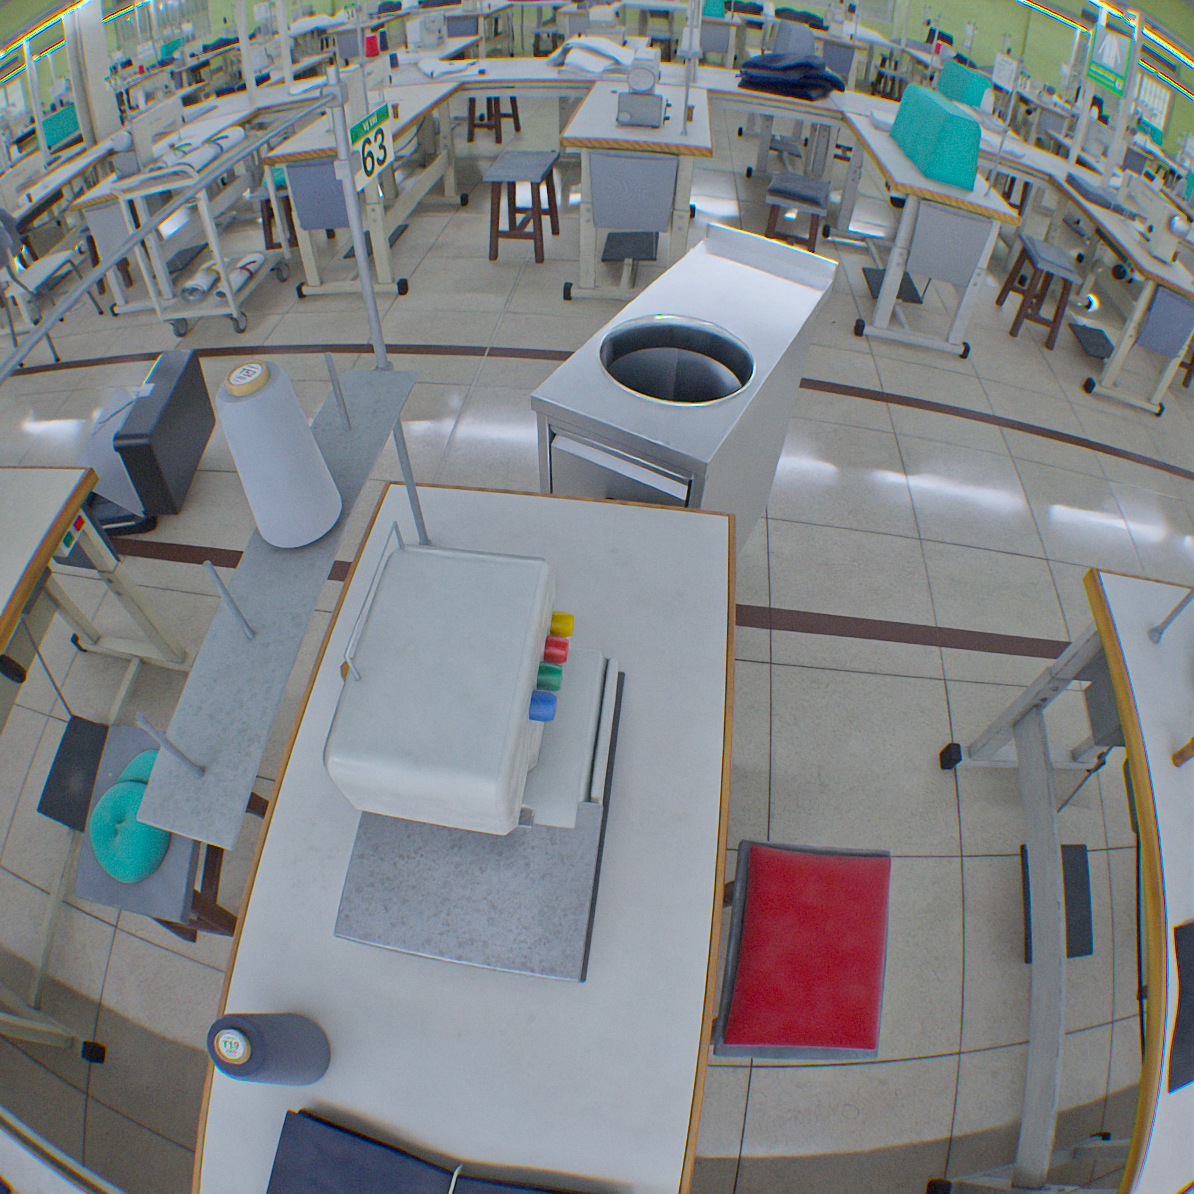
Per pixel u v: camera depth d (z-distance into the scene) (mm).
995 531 2069
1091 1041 1122
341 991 657
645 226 2405
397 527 622
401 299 2791
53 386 2583
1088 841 1449
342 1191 481
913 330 2760
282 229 2726
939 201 2082
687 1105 593
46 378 2634
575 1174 544
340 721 542
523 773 596
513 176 2612
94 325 2893
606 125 2245
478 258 3004
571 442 1226
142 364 2612
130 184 2296
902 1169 1013
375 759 525
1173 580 1972
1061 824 1485
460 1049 628
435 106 2578
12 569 991
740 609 1876
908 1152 1038
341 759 526
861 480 2177
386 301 2785
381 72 2397
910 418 2382
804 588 1919
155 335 2753
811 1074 1182
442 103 2882
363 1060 612
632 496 1226
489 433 2267
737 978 919
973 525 2080
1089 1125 972
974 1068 1142
